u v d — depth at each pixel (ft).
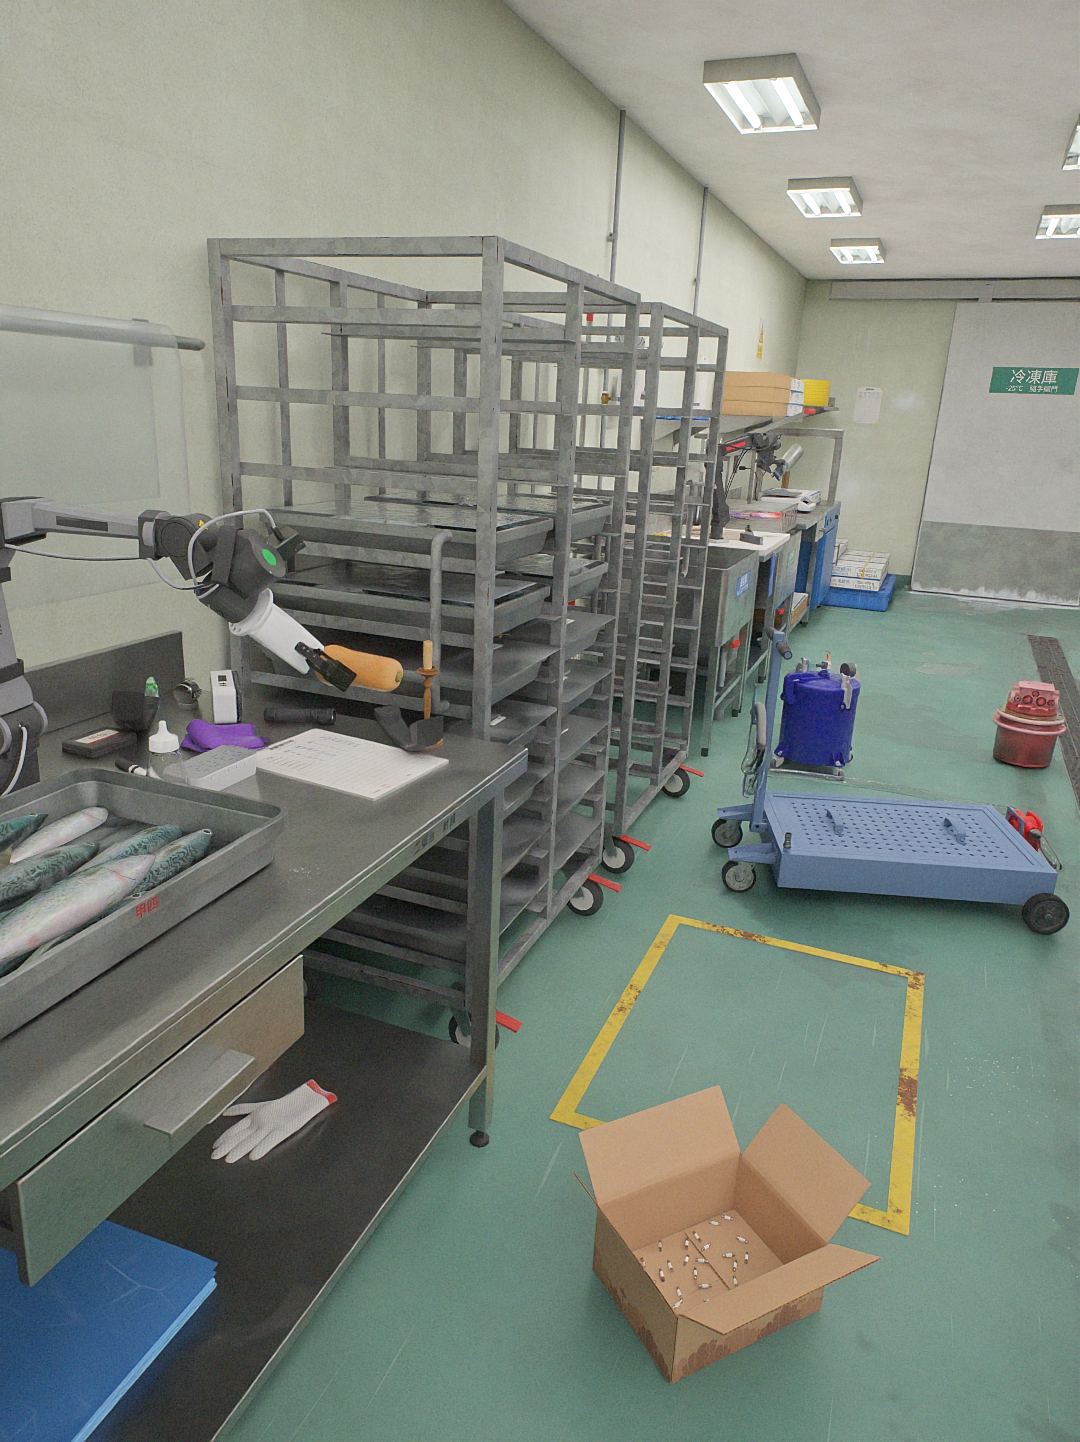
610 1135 5.803
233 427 6.665
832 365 28.486
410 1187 6.265
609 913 9.730
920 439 28.137
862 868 9.814
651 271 15.090
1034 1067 7.744
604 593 9.395
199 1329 4.558
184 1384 4.313
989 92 11.664
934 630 23.638
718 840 11.327
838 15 9.605
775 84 10.995
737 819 11.116
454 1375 5.099
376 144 8.051
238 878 4.088
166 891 3.583
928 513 28.154
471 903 6.918
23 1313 4.519
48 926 3.212
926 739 15.528
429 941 7.380
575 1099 7.106
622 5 9.575
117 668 6.211
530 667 7.262
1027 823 10.804
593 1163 5.694
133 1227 5.082
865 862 9.793
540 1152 6.602
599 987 8.488
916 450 28.248
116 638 6.270
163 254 6.162
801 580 23.264
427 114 8.683
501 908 7.653
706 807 12.447
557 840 8.340
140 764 5.382
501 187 10.160
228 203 6.613
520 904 7.727
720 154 14.858
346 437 7.902
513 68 10.018
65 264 5.530
